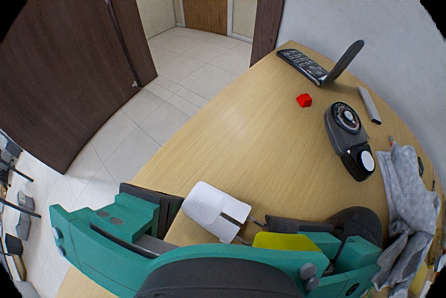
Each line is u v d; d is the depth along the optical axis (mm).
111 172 931
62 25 326
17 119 321
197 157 163
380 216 124
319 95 209
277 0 247
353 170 143
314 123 184
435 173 134
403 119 219
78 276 89
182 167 158
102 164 955
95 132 1069
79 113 839
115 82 996
